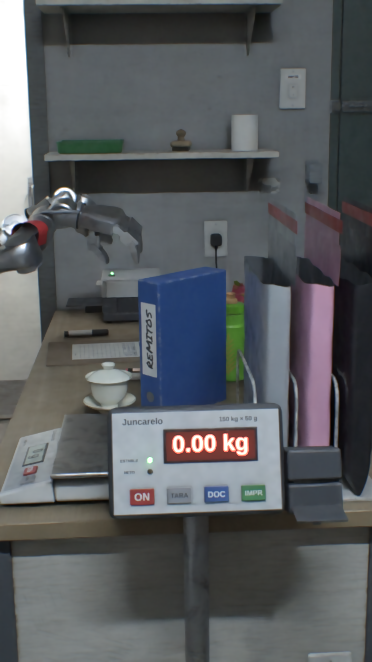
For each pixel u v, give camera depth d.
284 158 2.709
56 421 1.769
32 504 1.395
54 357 2.220
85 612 1.405
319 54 2.640
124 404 1.827
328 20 2.617
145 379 1.760
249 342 1.494
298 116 2.680
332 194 2.746
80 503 1.396
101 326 2.553
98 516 1.350
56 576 1.387
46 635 1.411
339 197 2.752
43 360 2.208
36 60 2.585
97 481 1.377
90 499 1.384
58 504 1.393
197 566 1.268
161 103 2.646
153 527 1.346
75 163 2.671
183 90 2.641
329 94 2.670
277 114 2.675
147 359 1.744
